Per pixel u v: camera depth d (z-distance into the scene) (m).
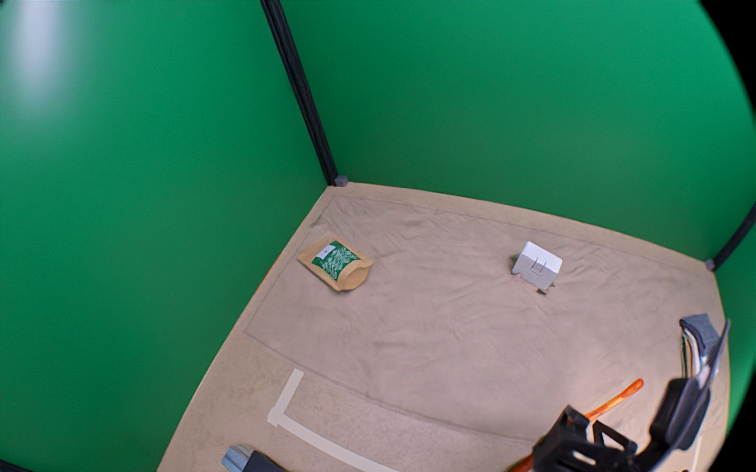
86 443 0.152
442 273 0.465
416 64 0.378
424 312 0.425
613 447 0.063
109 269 0.242
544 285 0.367
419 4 0.279
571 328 0.315
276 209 0.558
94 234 0.216
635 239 0.351
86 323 0.206
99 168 0.205
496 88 0.343
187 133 0.319
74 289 0.190
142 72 0.213
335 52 0.416
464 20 0.272
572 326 0.317
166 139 0.289
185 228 0.358
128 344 0.272
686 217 0.204
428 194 0.616
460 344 0.370
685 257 0.241
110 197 0.230
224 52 0.320
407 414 0.319
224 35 0.304
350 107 0.519
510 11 0.220
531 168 0.427
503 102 0.357
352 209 0.644
